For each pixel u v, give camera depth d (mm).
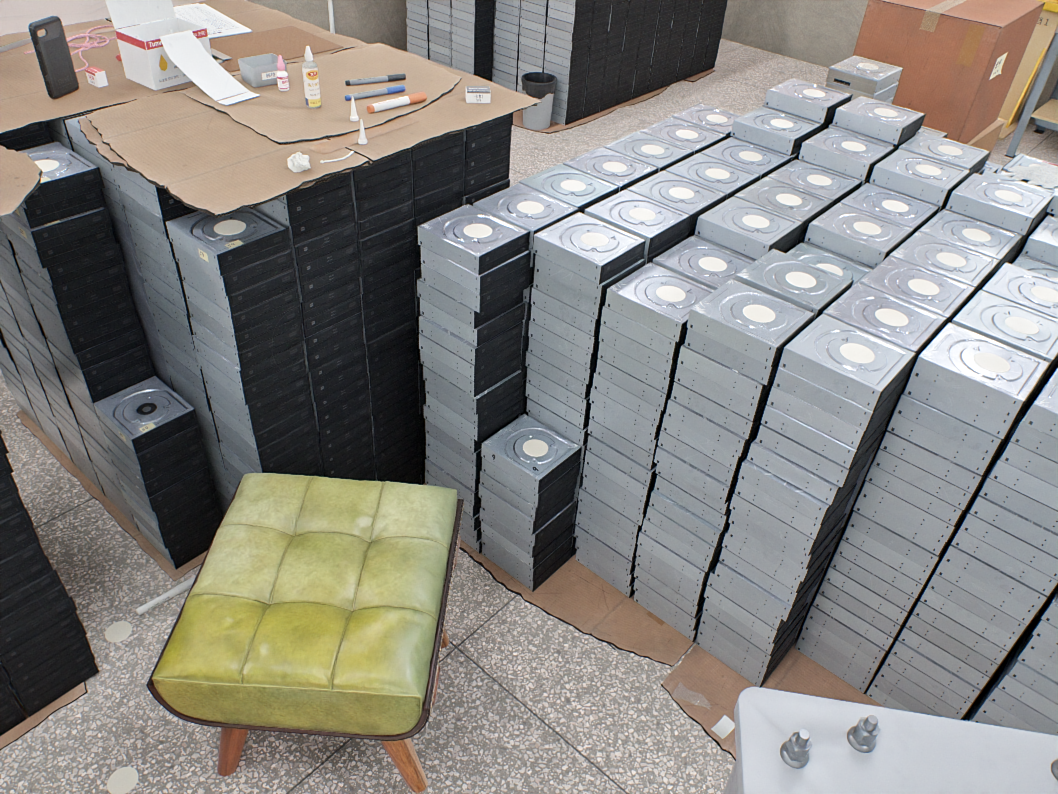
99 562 2016
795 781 809
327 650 1350
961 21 2689
